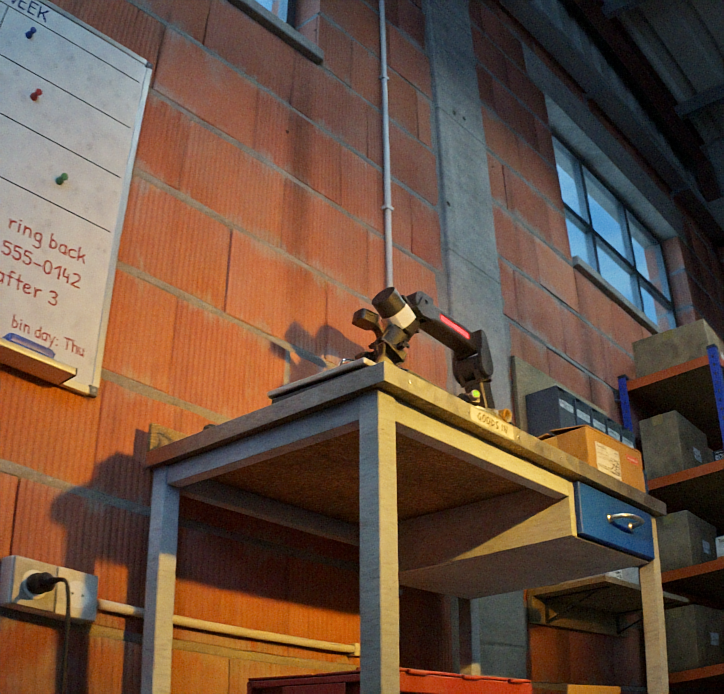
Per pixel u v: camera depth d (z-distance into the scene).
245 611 1.763
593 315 3.663
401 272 2.615
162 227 1.928
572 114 4.324
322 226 2.387
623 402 3.522
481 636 2.318
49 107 1.749
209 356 1.922
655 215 5.012
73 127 1.787
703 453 3.563
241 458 1.492
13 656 1.336
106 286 1.733
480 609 2.354
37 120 1.714
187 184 2.032
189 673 1.601
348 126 2.650
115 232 1.793
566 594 2.577
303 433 1.407
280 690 1.318
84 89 1.842
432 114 3.104
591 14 5.279
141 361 1.768
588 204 4.411
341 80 2.712
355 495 1.799
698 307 5.041
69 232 1.702
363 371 1.333
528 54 4.129
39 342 1.571
